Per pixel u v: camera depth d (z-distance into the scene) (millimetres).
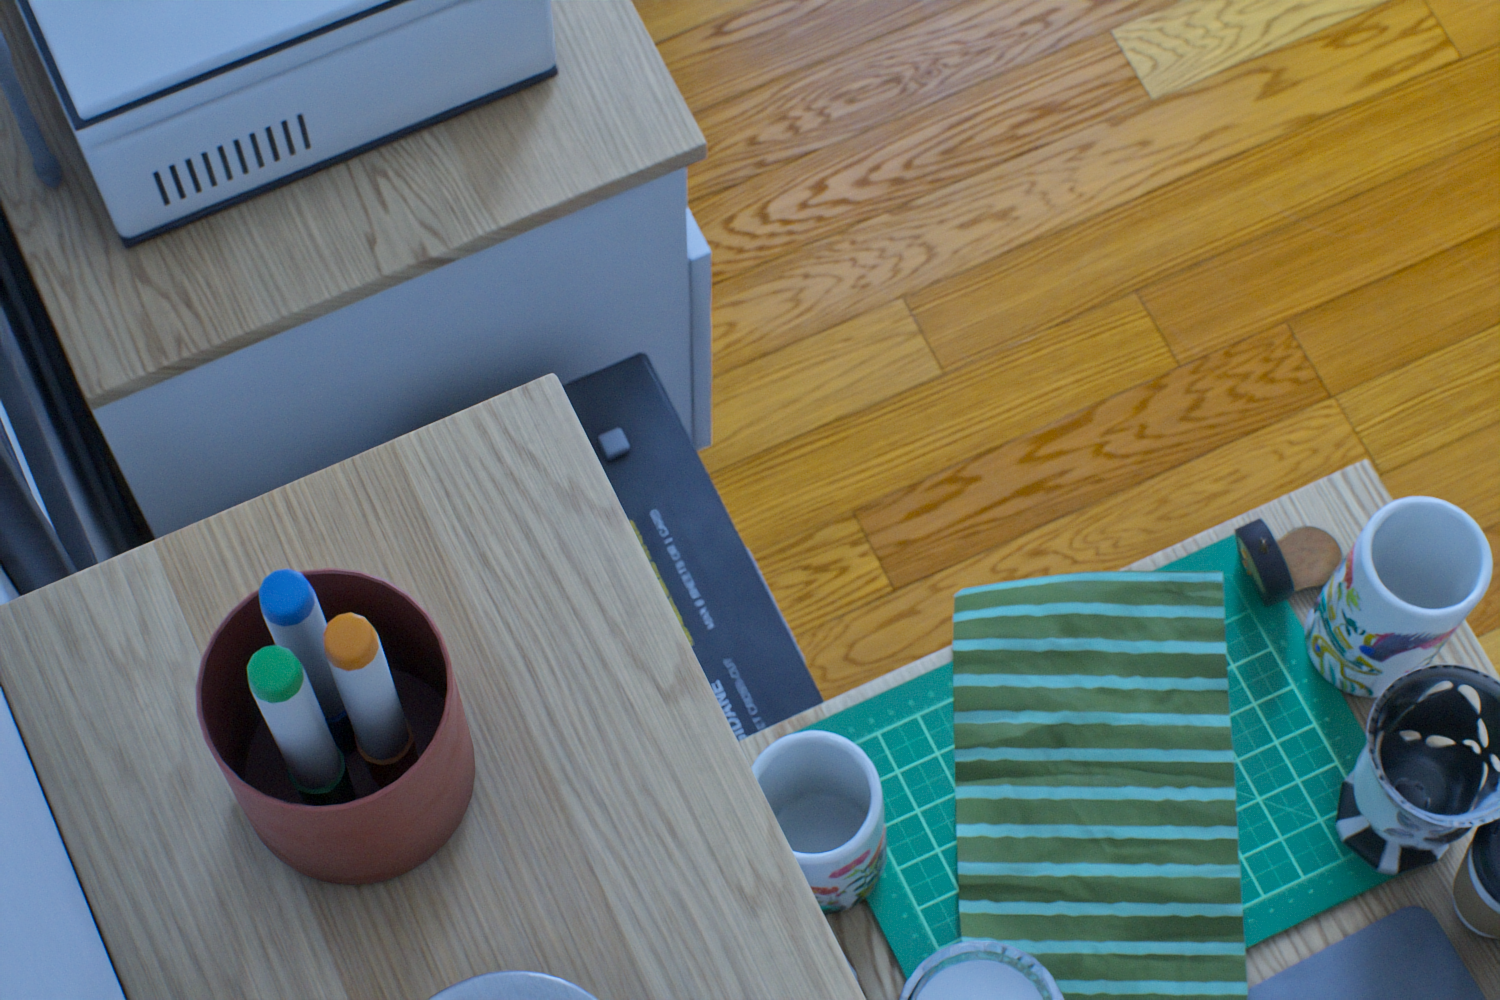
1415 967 1589
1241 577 1674
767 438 2514
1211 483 2501
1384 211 2602
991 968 1503
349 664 759
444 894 868
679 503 2027
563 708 891
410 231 1914
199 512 2116
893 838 1614
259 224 1915
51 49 1759
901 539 2480
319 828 806
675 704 891
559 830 876
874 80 2648
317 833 812
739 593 2002
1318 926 1601
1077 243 2587
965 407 2526
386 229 1915
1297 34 2670
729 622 1994
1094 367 2542
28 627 899
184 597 903
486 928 865
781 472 2502
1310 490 1699
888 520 2486
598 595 904
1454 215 2601
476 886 869
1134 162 2618
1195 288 2572
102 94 1746
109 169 1808
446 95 1911
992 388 2533
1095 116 2636
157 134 1797
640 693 893
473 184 1928
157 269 1902
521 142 1940
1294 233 2593
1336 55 2662
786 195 2603
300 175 1918
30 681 892
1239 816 1621
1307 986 1585
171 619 900
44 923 741
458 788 850
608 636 899
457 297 1996
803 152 2620
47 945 727
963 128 2630
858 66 2653
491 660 896
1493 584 2469
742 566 2009
